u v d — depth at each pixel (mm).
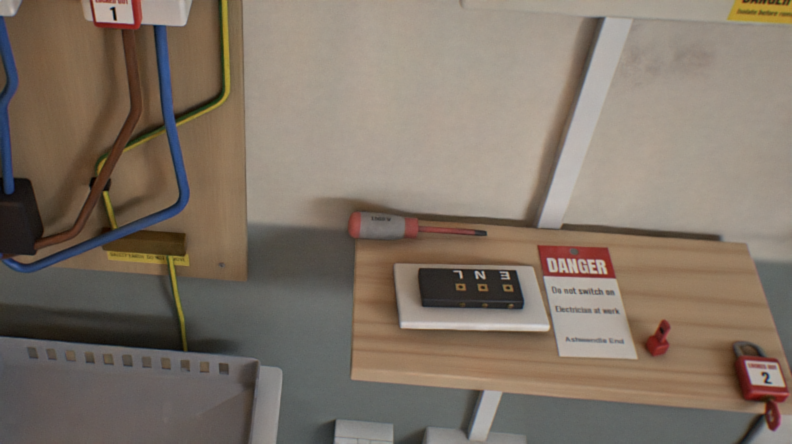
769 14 720
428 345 912
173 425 1116
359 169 1007
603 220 1028
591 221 1031
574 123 907
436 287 926
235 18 855
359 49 889
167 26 869
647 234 1037
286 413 1396
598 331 922
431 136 962
